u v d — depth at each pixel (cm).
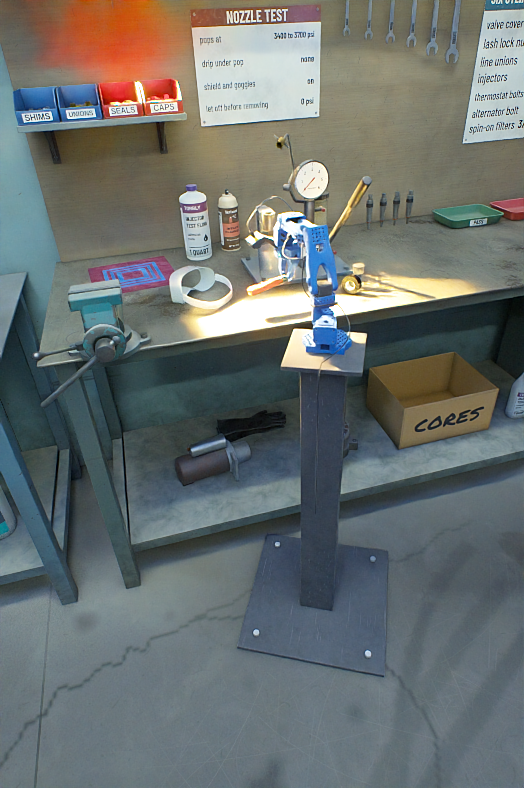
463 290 141.7
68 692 146.0
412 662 148.8
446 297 138.6
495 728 133.9
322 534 142.1
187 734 135.8
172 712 140.5
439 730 134.0
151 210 172.9
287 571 174.6
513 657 148.7
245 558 181.2
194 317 135.1
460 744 131.2
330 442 122.7
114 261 173.1
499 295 148.2
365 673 146.5
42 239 170.7
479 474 210.4
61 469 198.3
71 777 128.9
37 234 169.5
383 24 161.3
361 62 165.5
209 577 175.4
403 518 193.0
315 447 124.7
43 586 175.3
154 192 170.1
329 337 108.9
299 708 139.9
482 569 173.4
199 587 172.4
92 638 159.1
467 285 144.4
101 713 141.0
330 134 175.1
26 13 137.2
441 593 166.6
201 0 145.7
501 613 160.1
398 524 190.8
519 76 181.3
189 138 164.1
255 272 155.7
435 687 142.9
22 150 155.6
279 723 137.1
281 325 129.5
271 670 148.7
